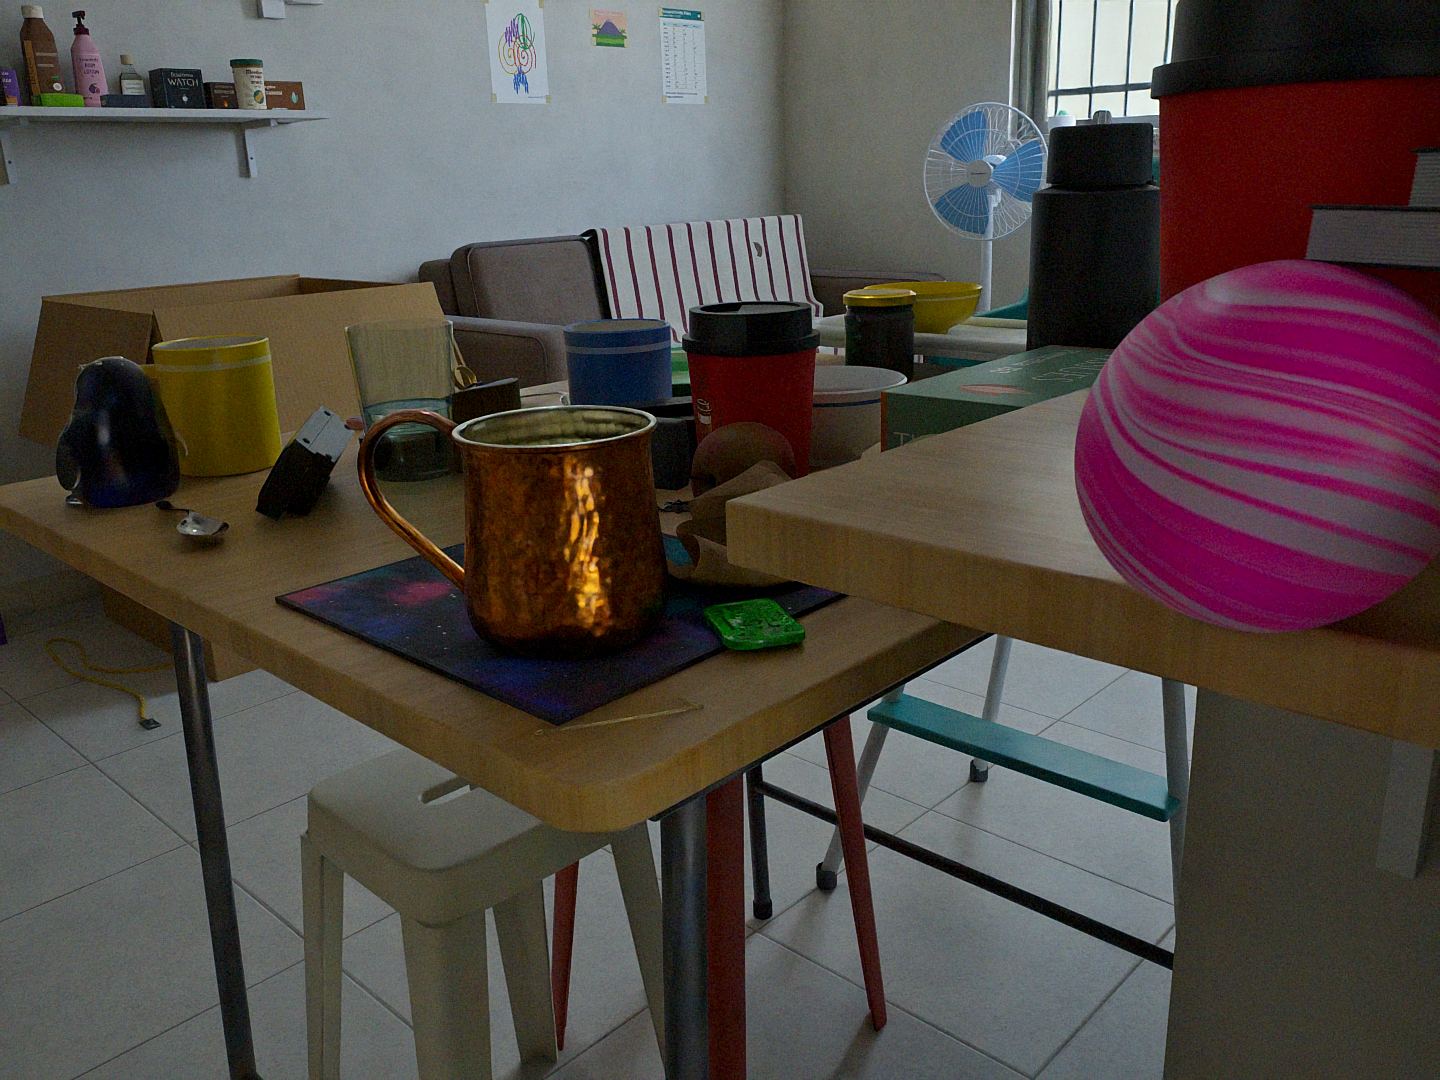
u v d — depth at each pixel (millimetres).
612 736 447
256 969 1495
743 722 456
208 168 2940
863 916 1303
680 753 433
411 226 3375
